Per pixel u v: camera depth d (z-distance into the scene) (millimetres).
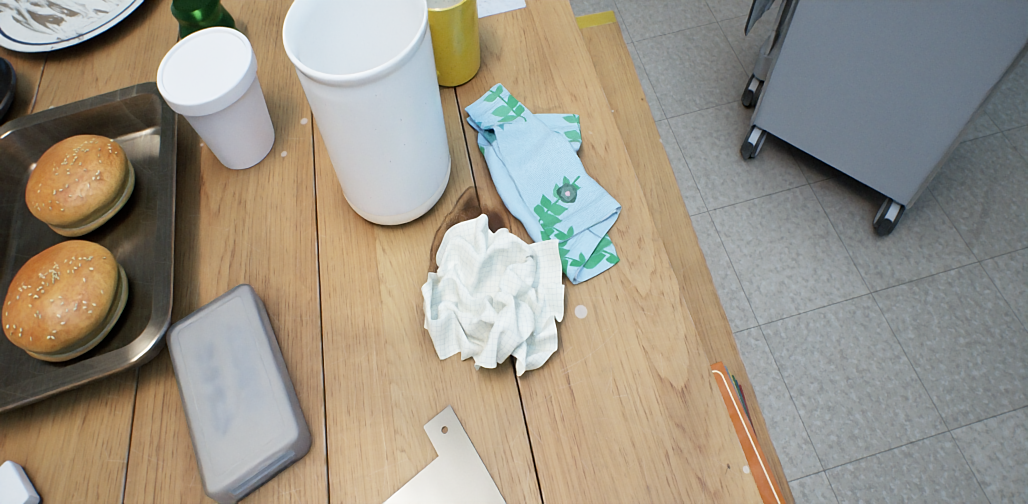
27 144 665
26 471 513
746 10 1913
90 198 603
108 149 629
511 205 609
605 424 507
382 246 607
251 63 601
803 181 1574
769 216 1526
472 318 523
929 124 1258
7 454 521
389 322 565
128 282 597
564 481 486
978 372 1301
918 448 1230
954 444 1231
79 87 748
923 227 1487
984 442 1229
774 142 1643
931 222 1493
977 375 1298
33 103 739
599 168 642
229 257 610
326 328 565
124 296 578
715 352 868
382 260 599
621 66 1166
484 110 682
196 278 600
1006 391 1278
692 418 506
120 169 626
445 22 640
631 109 1109
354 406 526
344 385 536
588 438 502
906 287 1409
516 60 731
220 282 596
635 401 515
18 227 638
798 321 1381
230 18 736
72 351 550
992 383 1288
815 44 1318
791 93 1430
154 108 682
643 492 479
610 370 530
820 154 1479
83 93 742
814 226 1505
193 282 598
